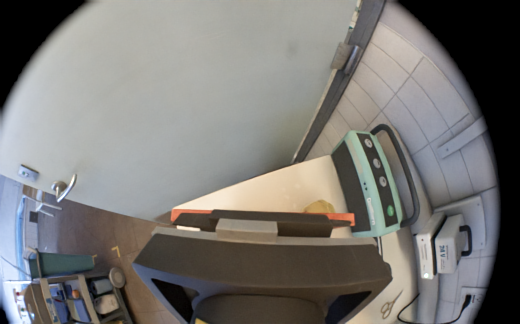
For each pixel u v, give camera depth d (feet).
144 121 0.982
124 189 1.678
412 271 0.840
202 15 0.379
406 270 0.855
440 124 0.352
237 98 1.160
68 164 0.806
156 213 2.917
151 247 0.178
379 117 0.956
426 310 0.571
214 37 0.556
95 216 4.333
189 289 0.249
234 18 0.445
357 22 0.390
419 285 0.765
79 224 4.333
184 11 0.318
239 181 3.112
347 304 0.179
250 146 2.026
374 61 0.610
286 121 1.716
